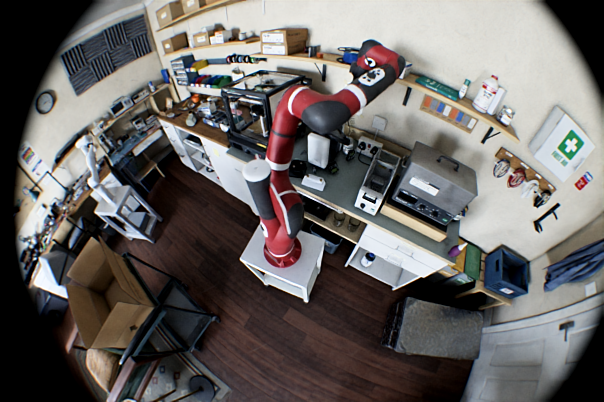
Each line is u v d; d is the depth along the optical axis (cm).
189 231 180.6
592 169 34.9
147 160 224.5
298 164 107.2
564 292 54.0
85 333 33.0
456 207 71.3
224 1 67.3
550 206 69.9
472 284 154.9
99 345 33.9
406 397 98.3
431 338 101.8
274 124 62.2
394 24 64.2
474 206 113.9
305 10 75.9
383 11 61.1
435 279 150.7
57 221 89.3
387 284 159.4
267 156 72.4
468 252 130.4
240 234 183.0
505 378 62.9
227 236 180.8
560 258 69.5
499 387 61.8
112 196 120.4
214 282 152.8
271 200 58.4
